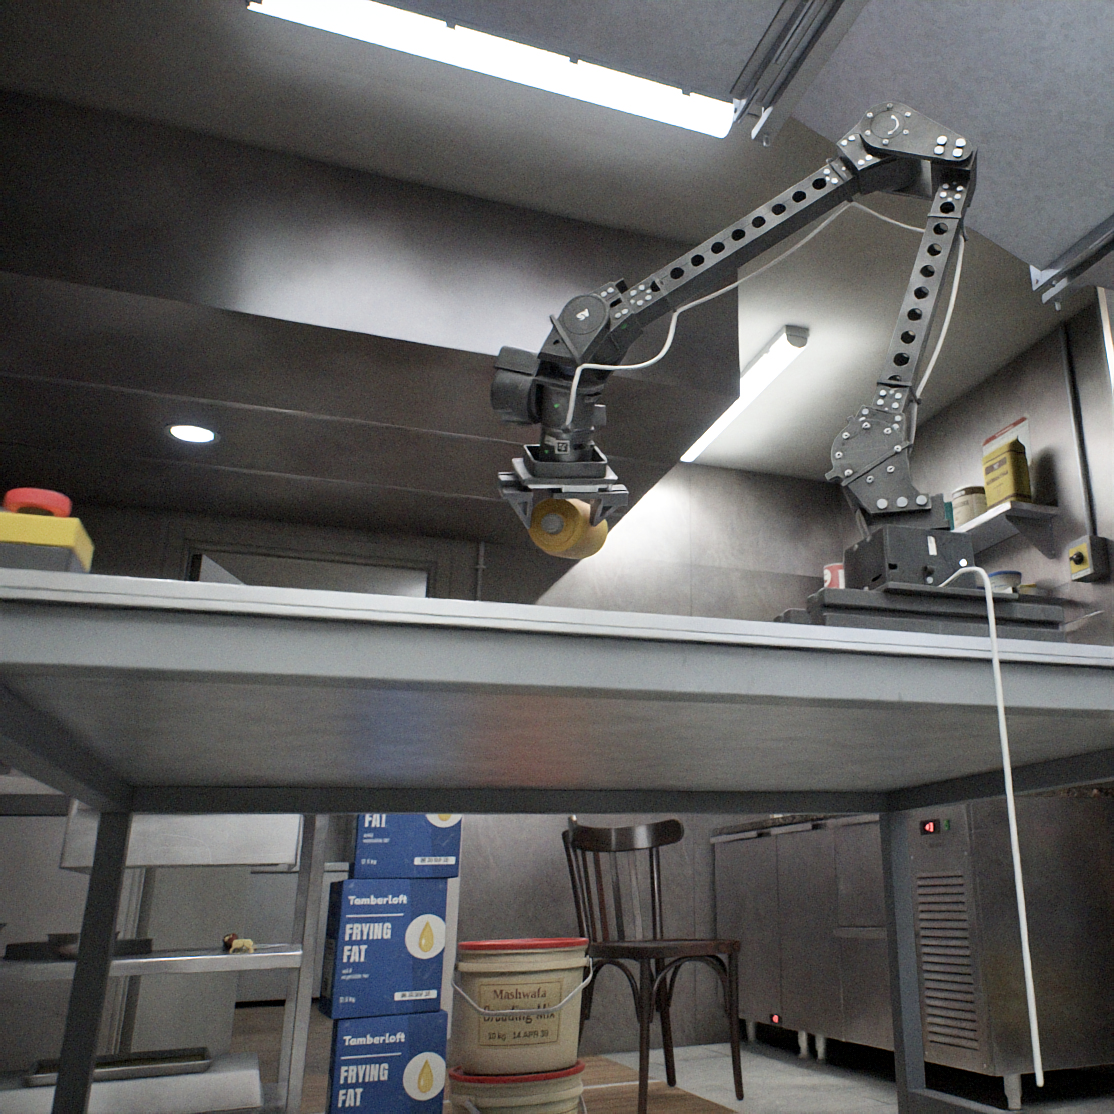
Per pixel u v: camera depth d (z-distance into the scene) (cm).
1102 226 214.0
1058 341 411.2
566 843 352.9
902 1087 210.5
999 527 414.2
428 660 79.7
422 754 149.3
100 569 409.8
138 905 385.2
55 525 76.5
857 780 201.1
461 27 258.4
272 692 103.5
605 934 353.5
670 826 376.0
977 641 97.3
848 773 188.8
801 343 405.7
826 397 464.9
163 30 261.2
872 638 93.3
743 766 174.0
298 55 270.1
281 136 298.2
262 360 311.5
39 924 368.4
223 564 617.3
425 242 314.3
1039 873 312.2
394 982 270.8
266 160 302.0
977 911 300.3
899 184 122.6
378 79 278.7
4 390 324.8
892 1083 345.2
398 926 275.1
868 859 353.3
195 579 432.7
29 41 263.3
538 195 326.3
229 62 271.6
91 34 261.8
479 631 81.8
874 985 341.7
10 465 379.0
